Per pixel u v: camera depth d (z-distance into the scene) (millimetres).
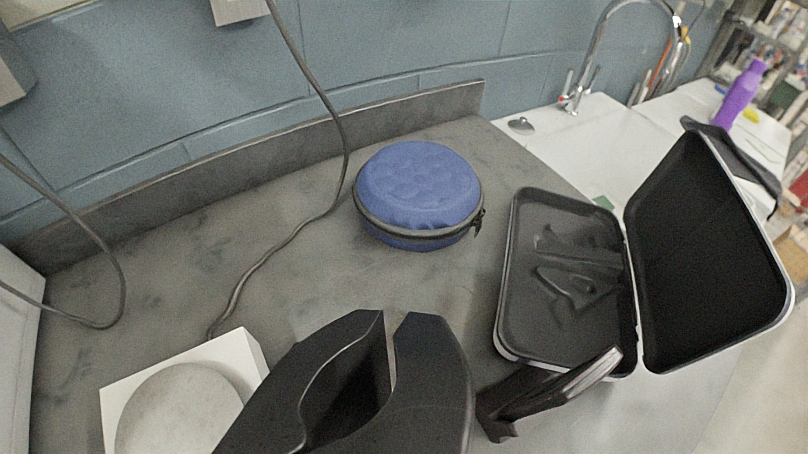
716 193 263
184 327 330
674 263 304
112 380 275
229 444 68
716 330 216
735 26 1179
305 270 395
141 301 345
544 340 329
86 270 366
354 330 124
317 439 92
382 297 376
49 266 342
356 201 406
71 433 227
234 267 391
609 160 990
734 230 227
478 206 405
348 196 484
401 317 360
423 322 131
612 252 395
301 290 376
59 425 229
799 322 1218
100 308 331
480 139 601
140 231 413
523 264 397
